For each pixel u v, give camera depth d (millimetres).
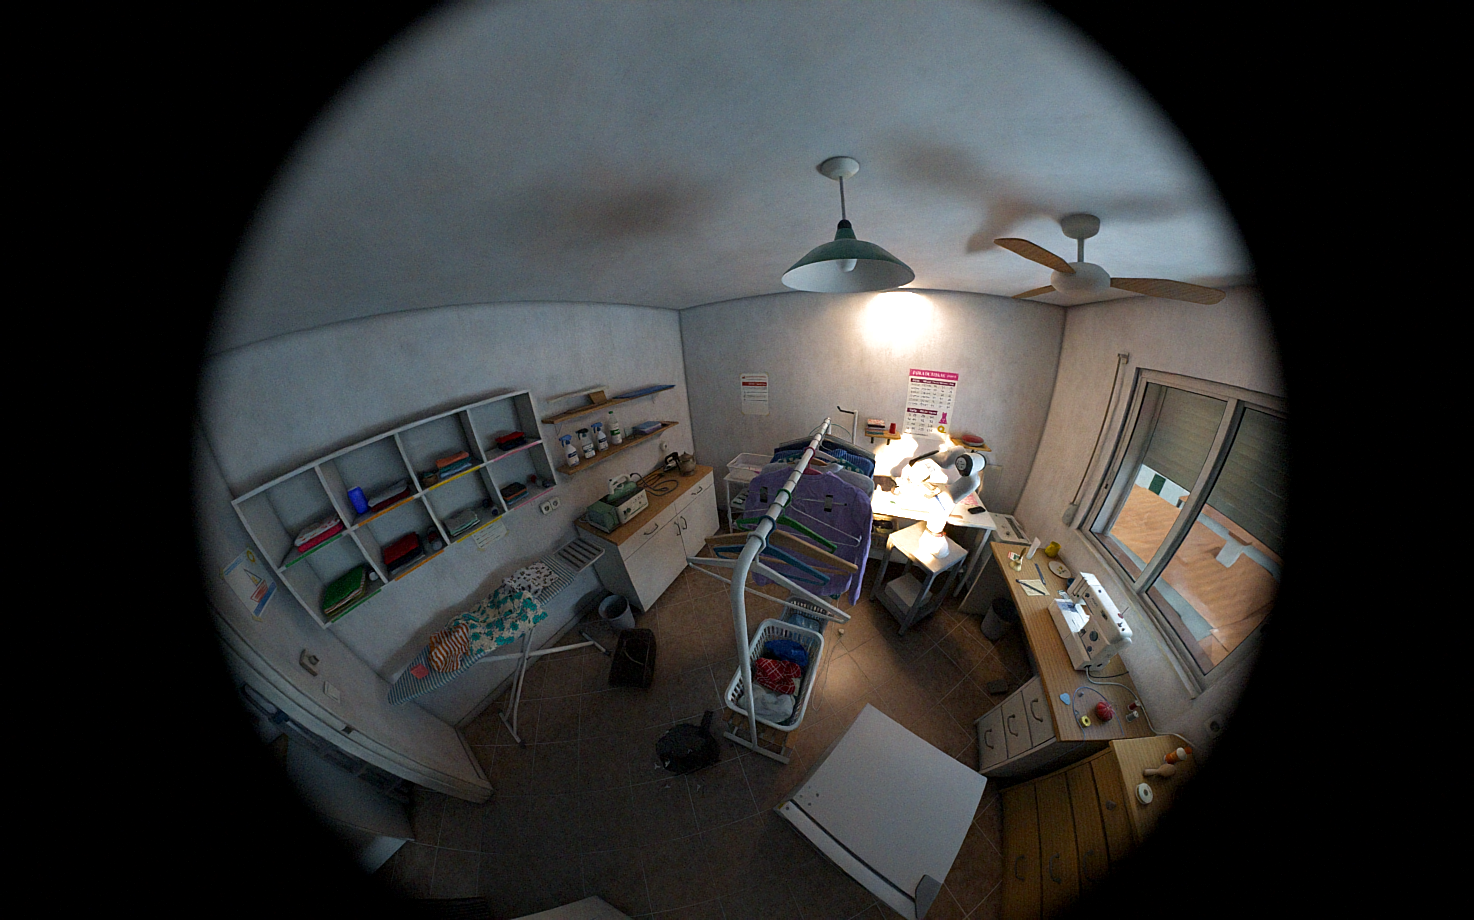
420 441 858
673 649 1699
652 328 2295
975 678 1166
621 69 167
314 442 396
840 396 2246
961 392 1755
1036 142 179
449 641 781
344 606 402
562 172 375
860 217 725
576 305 1564
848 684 1368
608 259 985
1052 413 1377
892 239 870
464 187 282
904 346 1837
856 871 246
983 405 1700
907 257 1046
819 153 416
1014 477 1747
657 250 993
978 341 1543
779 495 624
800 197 630
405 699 491
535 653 1234
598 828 623
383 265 341
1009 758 549
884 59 145
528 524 1493
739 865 530
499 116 168
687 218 742
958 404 1801
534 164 316
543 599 1176
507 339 1201
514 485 1294
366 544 540
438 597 934
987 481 1858
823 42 137
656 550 1984
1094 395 927
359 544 491
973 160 309
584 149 326
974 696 1065
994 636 1340
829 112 284
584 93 192
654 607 2057
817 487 907
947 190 456
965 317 1522
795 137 367
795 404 2464
